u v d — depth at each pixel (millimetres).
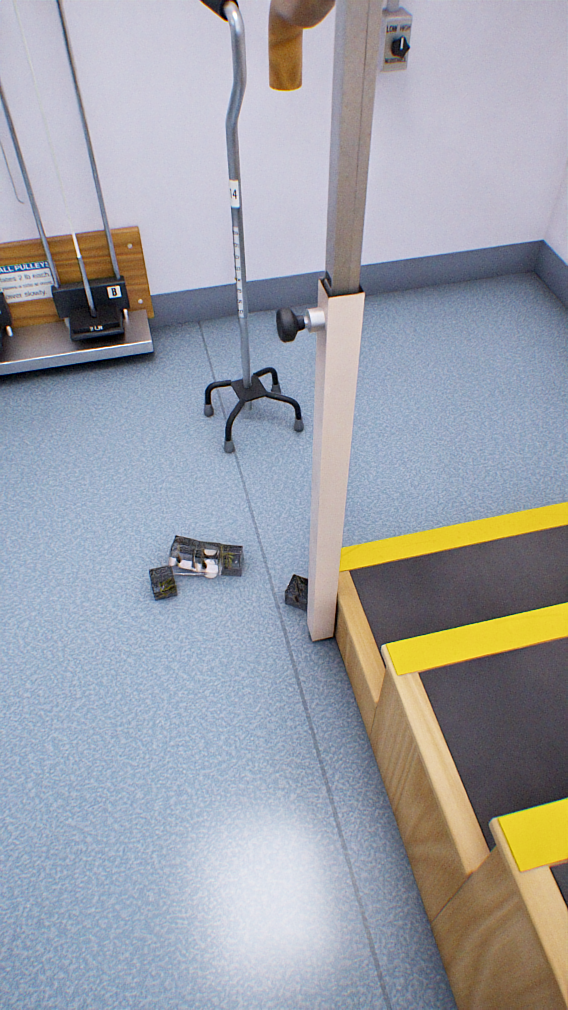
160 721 1207
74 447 1644
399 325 1947
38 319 1828
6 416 1716
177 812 1109
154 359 1857
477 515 1500
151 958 982
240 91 1113
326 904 1024
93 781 1141
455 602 1181
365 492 1545
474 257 2034
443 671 933
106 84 1482
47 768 1156
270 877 1047
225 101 1563
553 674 929
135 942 994
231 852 1070
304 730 1194
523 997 686
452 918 883
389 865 1057
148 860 1064
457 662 945
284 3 692
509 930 689
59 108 1495
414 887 1037
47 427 1689
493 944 745
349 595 1195
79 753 1171
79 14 1381
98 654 1291
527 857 646
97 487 1561
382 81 1612
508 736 875
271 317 1976
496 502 1524
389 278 2018
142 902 1027
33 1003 949
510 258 2068
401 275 2020
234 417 1579
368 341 1901
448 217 1919
